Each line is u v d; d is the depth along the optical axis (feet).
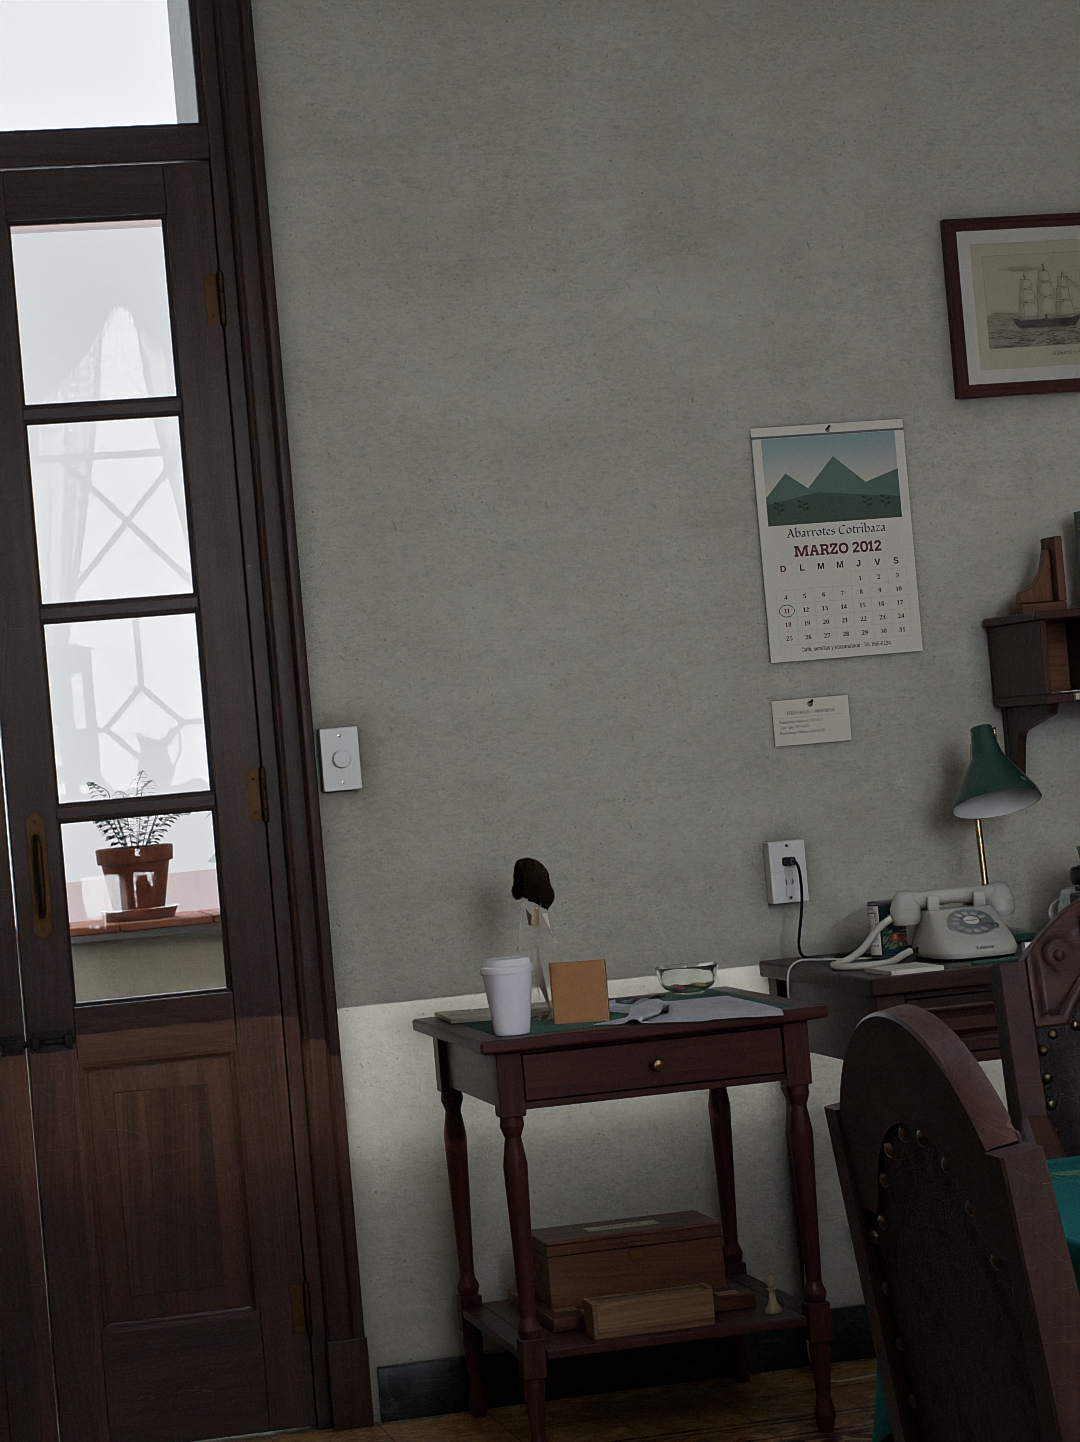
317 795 19.713
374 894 19.867
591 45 20.308
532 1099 18.092
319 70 19.924
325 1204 19.697
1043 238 20.879
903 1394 8.632
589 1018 18.527
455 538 20.036
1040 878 20.820
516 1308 19.461
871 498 20.618
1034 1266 7.473
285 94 19.874
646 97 20.378
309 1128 19.692
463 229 20.097
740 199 20.496
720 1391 19.821
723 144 20.481
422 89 20.063
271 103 19.854
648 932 20.241
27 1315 19.342
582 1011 18.535
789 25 20.597
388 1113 19.851
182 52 20.535
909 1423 8.634
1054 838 20.848
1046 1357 7.473
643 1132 20.201
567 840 20.142
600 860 20.185
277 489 19.740
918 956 19.306
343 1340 19.655
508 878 20.054
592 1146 20.127
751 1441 18.382
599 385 20.263
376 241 19.975
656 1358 20.137
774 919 20.423
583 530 20.216
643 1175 20.194
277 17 19.875
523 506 20.136
